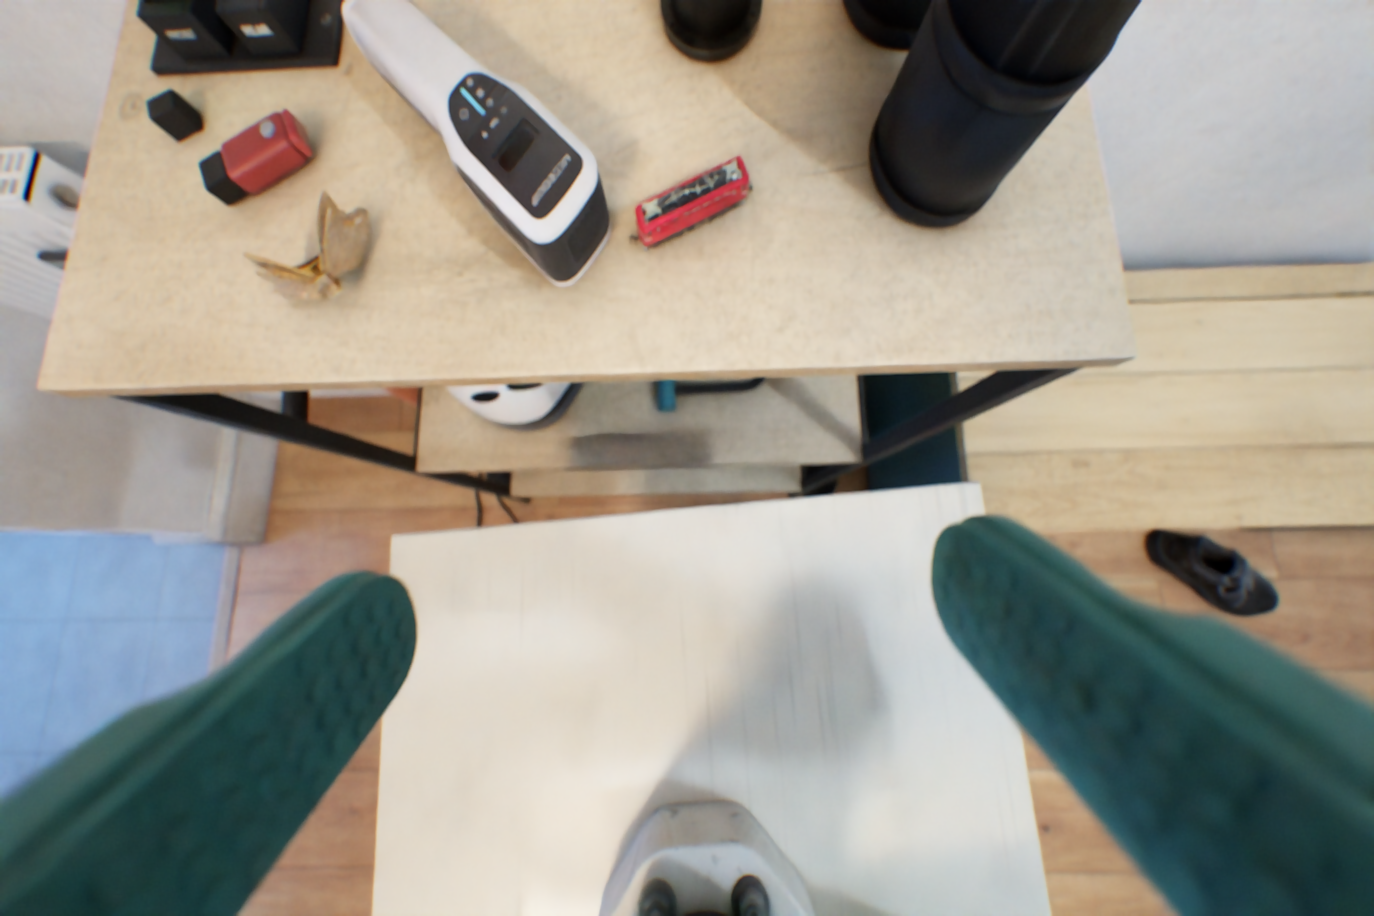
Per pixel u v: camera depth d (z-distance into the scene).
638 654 0.316
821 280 0.288
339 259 0.278
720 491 1.009
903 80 0.251
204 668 1.125
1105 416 0.691
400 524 1.166
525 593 0.325
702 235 0.296
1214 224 0.676
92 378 0.295
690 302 0.289
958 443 0.708
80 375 0.296
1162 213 0.651
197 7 0.303
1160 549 1.056
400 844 0.301
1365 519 0.654
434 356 0.289
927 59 0.228
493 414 0.613
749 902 0.241
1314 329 0.701
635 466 0.660
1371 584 1.059
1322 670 1.033
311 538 1.168
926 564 0.318
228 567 1.160
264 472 1.175
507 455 0.669
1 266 0.561
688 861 0.253
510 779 0.305
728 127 0.308
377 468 1.192
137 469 0.916
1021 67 0.197
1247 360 0.697
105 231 0.313
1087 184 0.292
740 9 0.300
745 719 0.306
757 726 0.305
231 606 1.143
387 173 0.312
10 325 0.746
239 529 1.107
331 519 1.174
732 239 0.295
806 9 0.322
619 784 0.303
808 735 0.303
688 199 0.273
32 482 0.769
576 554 0.328
